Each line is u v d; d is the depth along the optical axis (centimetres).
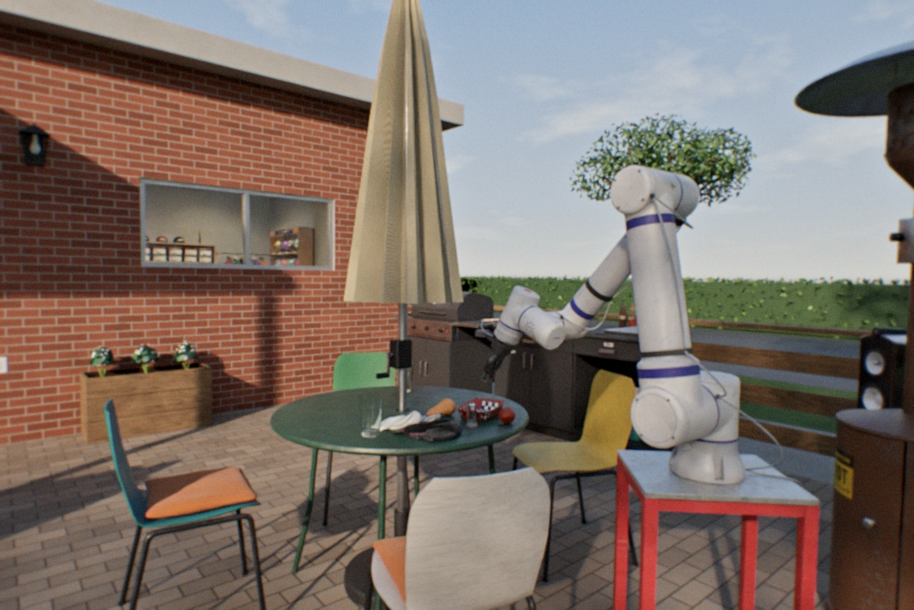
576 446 276.2
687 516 299.6
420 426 194.0
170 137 472.9
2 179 402.8
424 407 235.6
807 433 364.4
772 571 243.8
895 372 269.1
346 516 294.5
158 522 185.4
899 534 199.0
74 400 437.5
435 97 220.7
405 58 214.8
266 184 528.3
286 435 193.9
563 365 429.2
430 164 214.4
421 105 216.2
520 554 135.5
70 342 434.0
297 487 334.0
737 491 144.4
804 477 361.6
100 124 439.9
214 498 193.6
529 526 134.3
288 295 547.7
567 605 216.5
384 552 157.2
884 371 273.5
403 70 217.0
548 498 135.5
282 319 544.9
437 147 220.4
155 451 398.7
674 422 137.9
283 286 543.9
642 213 147.1
